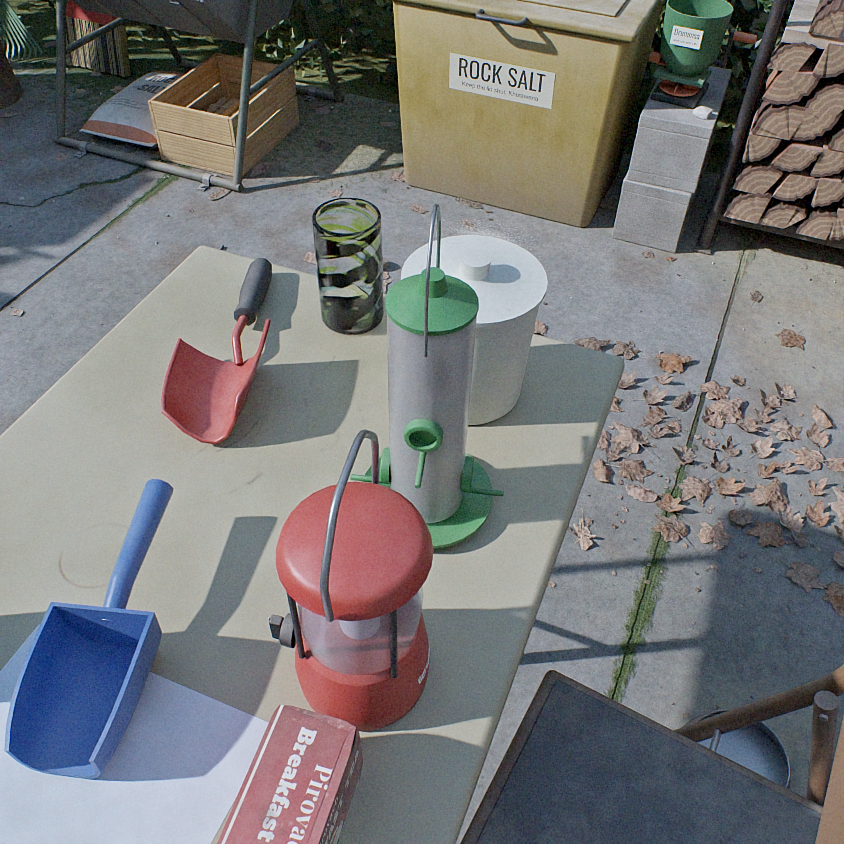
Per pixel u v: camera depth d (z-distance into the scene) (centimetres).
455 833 61.7
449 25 218.9
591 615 156.0
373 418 90.9
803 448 186.1
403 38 226.9
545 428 90.3
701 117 214.6
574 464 86.7
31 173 263.3
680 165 221.3
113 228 242.6
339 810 57.9
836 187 211.7
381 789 63.5
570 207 242.8
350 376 95.5
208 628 72.8
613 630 153.8
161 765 64.5
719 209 229.6
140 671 64.8
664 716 142.5
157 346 98.5
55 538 79.1
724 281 229.5
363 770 64.5
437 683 69.6
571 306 220.7
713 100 222.6
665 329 214.7
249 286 101.5
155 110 257.1
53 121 287.5
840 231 219.1
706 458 183.9
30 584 75.6
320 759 57.3
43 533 79.5
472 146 241.9
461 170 249.3
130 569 69.8
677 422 191.5
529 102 224.9
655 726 94.8
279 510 81.9
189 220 246.2
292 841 53.6
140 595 75.0
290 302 104.8
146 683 69.1
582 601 158.0
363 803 62.8
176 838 60.8
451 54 224.3
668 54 211.6
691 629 154.3
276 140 276.8
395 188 260.6
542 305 220.8
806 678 147.8
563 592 159.3
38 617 73.3
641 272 231.8
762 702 89.9
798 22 196.1
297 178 263.8
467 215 250.5
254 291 101.0
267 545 79.0
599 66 210.2
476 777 64.7
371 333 100.8
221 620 73.3
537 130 229.8
